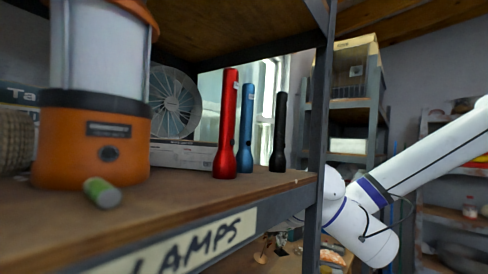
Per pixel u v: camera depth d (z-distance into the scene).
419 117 2.011
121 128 0.199
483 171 1.471
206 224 0.172
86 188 0.162
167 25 0.473
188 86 0.501
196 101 0.512
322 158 0.406
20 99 0.329
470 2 1.736
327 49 0.396
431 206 1.860
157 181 0.242
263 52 0.518
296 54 1.457
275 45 0.499
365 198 0.586
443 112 1.853
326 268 0.793
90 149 0.187
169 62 0.623
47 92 0.185
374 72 1.178
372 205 0.583
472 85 1.843
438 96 1.952
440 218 1.575
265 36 0.489
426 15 1.872
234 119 0.293
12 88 0.324
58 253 0.100
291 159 1.482
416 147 0.582
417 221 1.642
